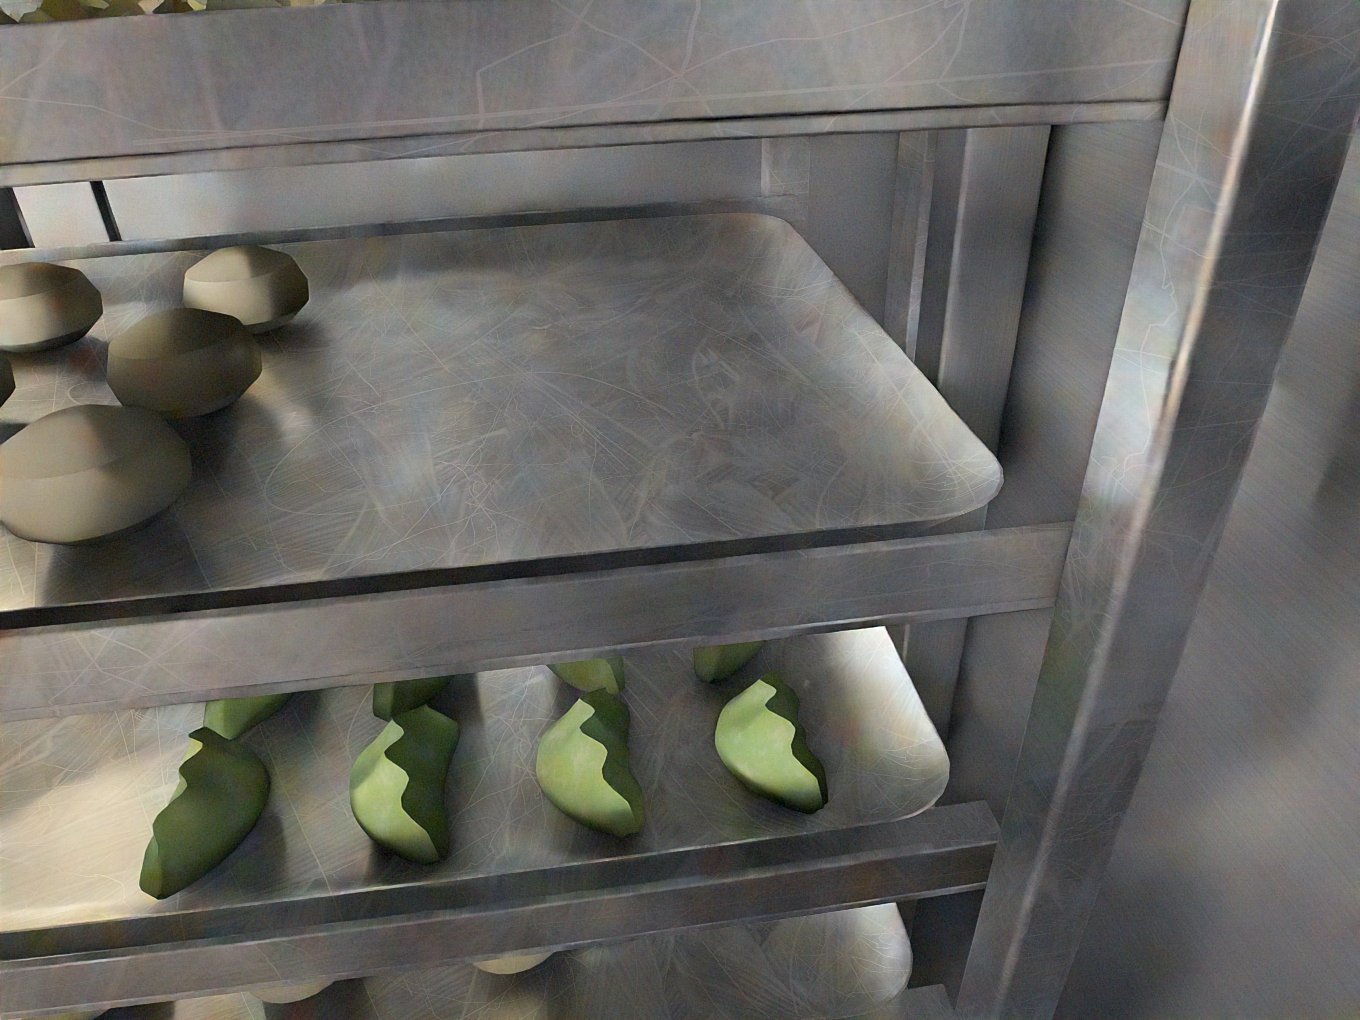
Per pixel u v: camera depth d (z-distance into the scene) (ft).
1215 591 1.639
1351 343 1.288
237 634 0.704
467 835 1.106
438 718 1.184
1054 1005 1.027
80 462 0.862
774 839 1.080
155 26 0.488
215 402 1.148
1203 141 0.551
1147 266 0.620
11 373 1.185
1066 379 2.088
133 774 1.199
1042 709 0.838
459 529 0.939
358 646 0.727
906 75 0.557
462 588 0.718
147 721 1.283
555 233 1.683
